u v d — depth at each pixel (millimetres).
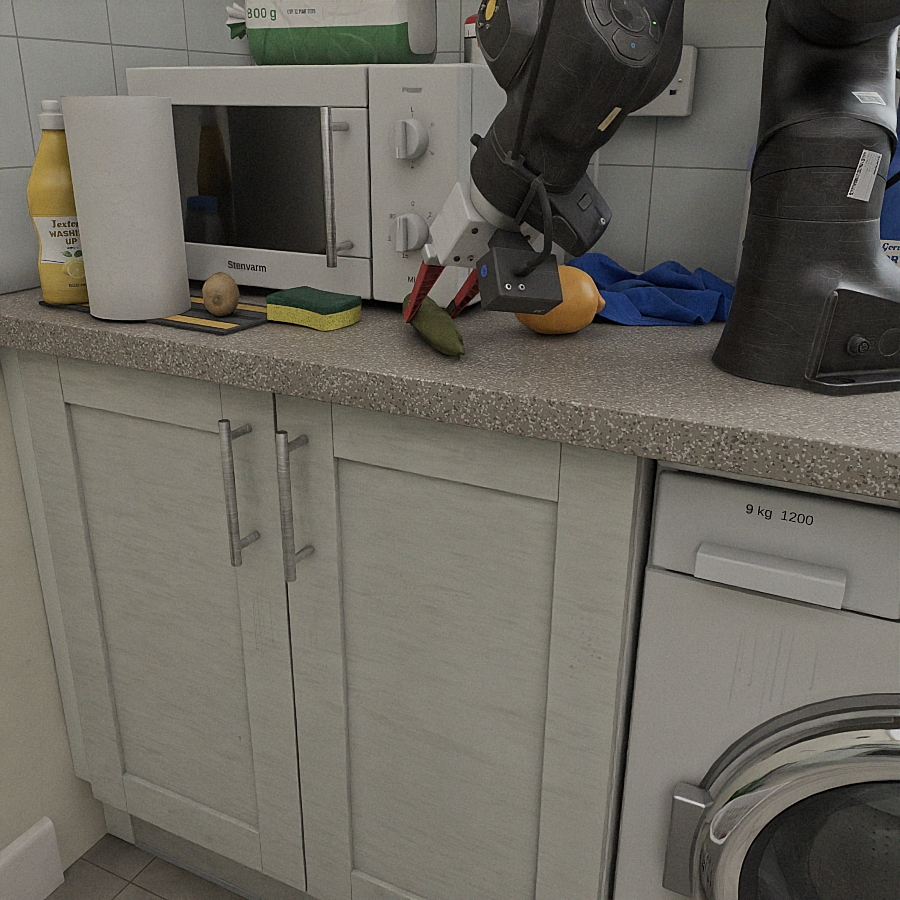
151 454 1054
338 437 911
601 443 739
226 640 1101
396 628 970
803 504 746
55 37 1130
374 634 987
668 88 1166
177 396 994
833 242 751
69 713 1335
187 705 1178
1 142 1088
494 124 736
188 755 1212
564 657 873
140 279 969
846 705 800
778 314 780
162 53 1292
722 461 697
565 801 932
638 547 831
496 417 775
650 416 712
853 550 740
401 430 873
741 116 1171
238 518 1012
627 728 937
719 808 836
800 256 760
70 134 926
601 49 640
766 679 817
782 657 803
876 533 727
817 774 772
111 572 1159
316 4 1098
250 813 1192
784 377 784
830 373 779
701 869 864
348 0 1080
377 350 888
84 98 901
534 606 879
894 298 770
